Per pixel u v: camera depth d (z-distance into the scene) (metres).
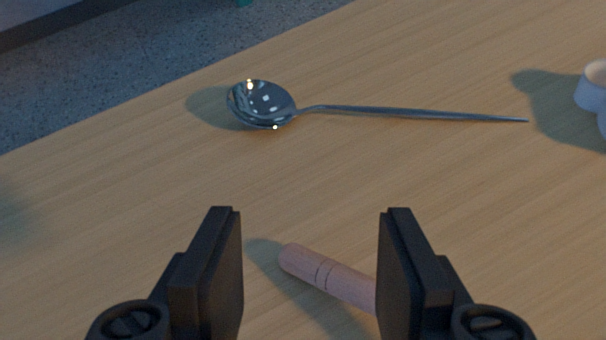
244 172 0.316
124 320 0.075
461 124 0.311
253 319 0.247
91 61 1.749
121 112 0.380
